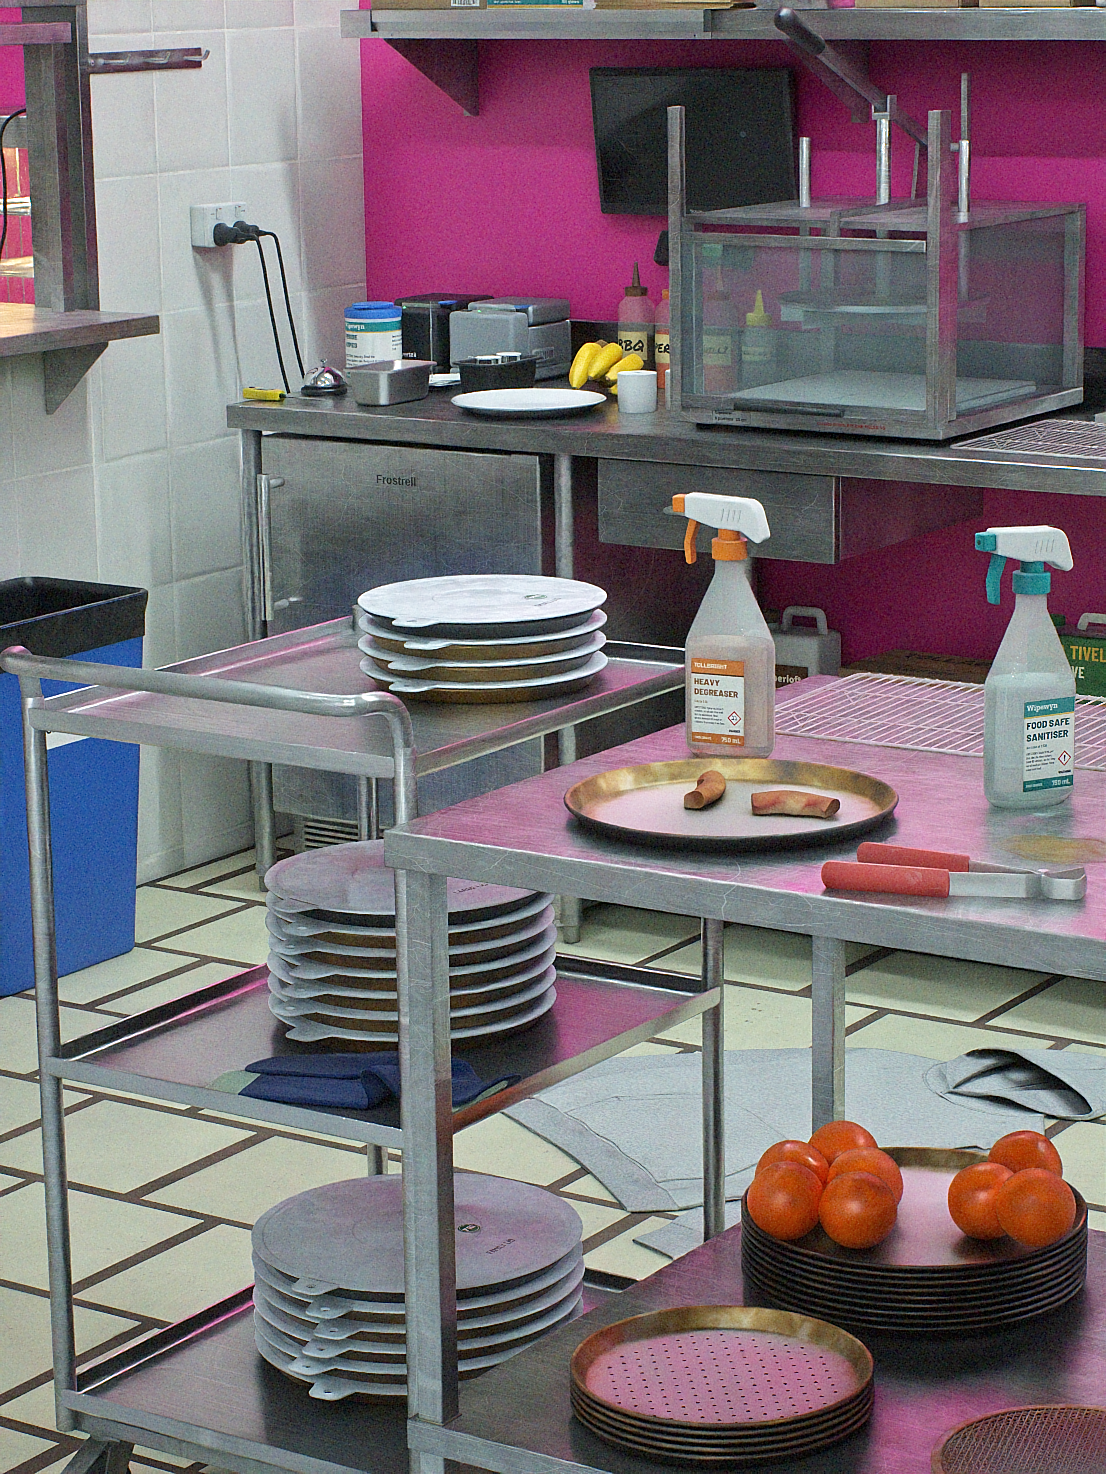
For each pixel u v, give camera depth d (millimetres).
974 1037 5571
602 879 3125
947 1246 3622
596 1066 5422
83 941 5998
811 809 3269
